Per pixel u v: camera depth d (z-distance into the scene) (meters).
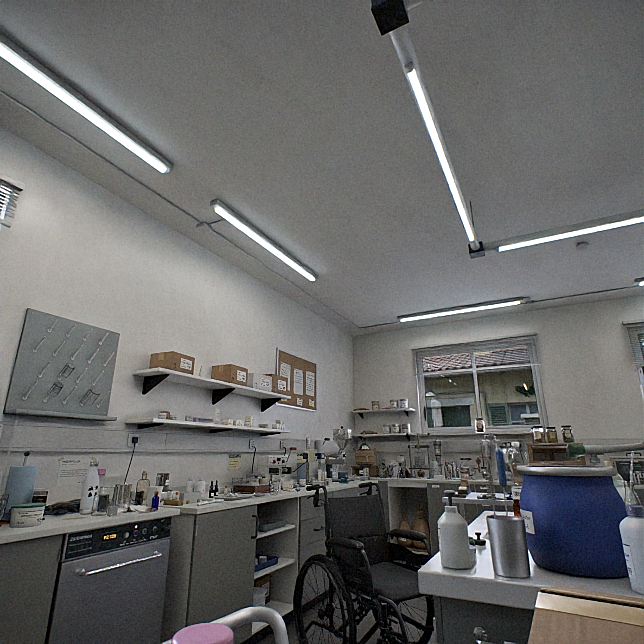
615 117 2.342
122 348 2.890
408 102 2.239
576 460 4.664
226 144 2.539
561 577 1.011
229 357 3.893
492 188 2.966
